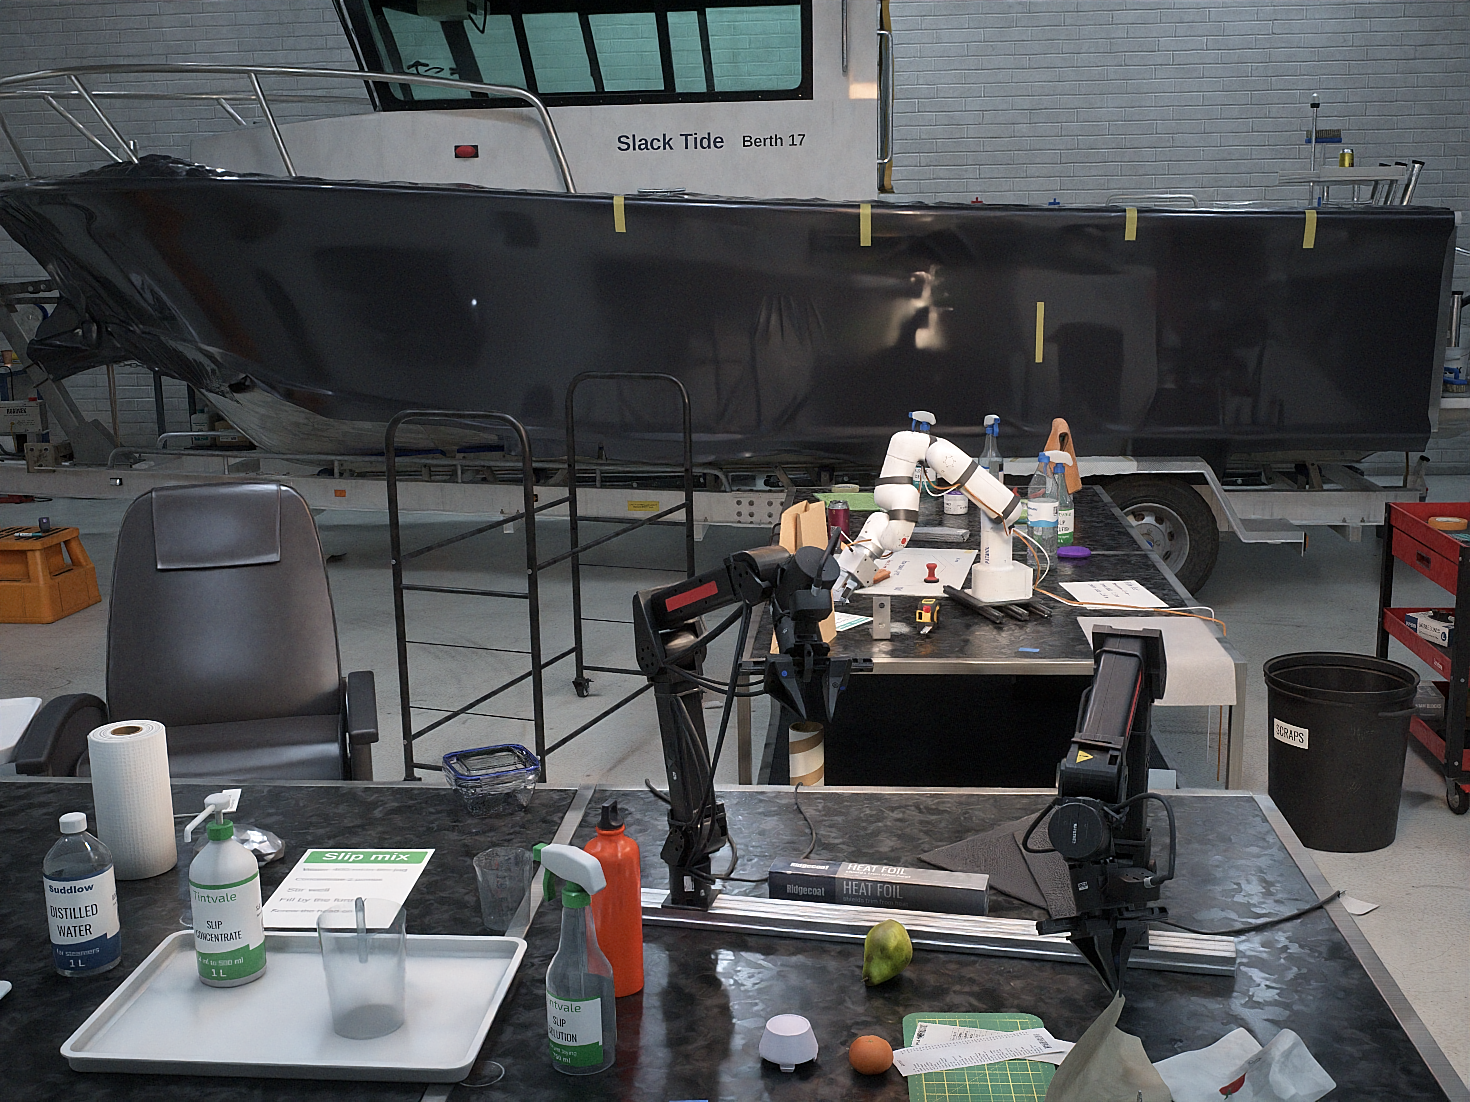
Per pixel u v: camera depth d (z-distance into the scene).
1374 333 6.995
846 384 7.239
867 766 4.481
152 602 4.162
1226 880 2.454
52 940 2.212
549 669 6.677
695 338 7.236
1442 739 5.054
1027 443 7.263
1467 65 10.396
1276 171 10.631
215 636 4.164
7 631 7.488
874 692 5.172
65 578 7.751
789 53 10.750
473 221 7.150
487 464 8.018
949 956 2.225
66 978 2.209
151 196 7.439
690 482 5.903
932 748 4.620
